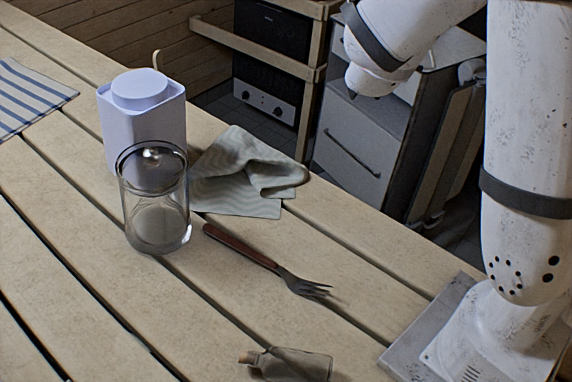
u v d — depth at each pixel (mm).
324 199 724
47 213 691
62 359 512
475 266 1858
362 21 441
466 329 444
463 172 1710
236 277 611
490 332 428
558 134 235
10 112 887
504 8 246
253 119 2654
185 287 598
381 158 1658
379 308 572
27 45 1120
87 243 650
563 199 242
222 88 2792
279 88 2253
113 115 665
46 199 714
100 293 590
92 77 996
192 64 2482
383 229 676
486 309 441
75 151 804
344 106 1754
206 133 848
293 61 1968
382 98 1725
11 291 581
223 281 606
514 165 266
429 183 1588
